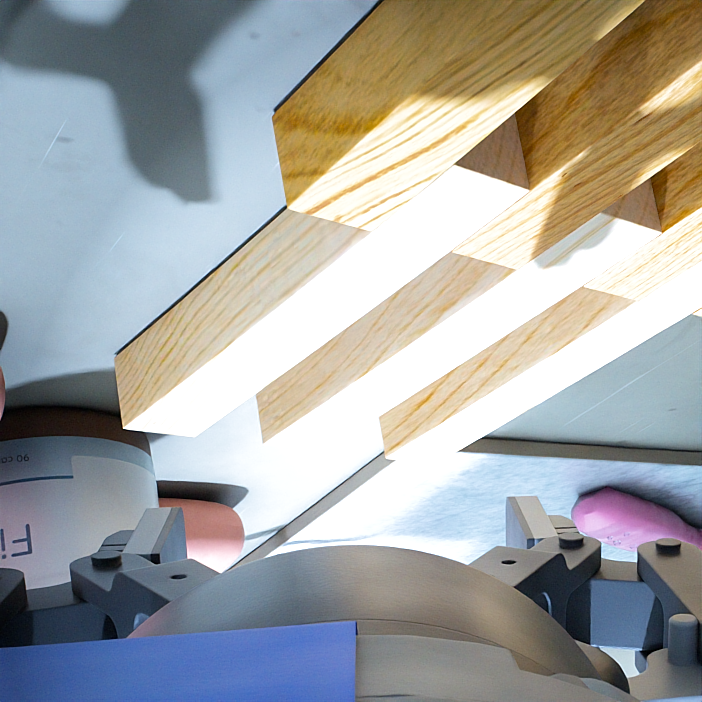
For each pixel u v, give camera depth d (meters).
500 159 0.267
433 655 0.102
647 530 0.546
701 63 0.241
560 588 0.235
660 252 0.308
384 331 0.338
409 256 0.287
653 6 0.249
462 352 0.341
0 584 0.229
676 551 0.251
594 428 0.480
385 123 0.240
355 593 0.148
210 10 0.236
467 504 0.515
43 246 0.298
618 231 0.294
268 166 0.283
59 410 0.376
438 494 0.496
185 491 0.462
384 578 0.154
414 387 0.357
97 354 0.352
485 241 0.287
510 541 0.290
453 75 0.230
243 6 0.237
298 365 0.365
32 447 0.369
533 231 0.287
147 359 0.340
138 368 0.343
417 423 0.395
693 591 0.229
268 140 0.274
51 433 0.372
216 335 0.317
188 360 0.326
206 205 0.293
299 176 0.258
